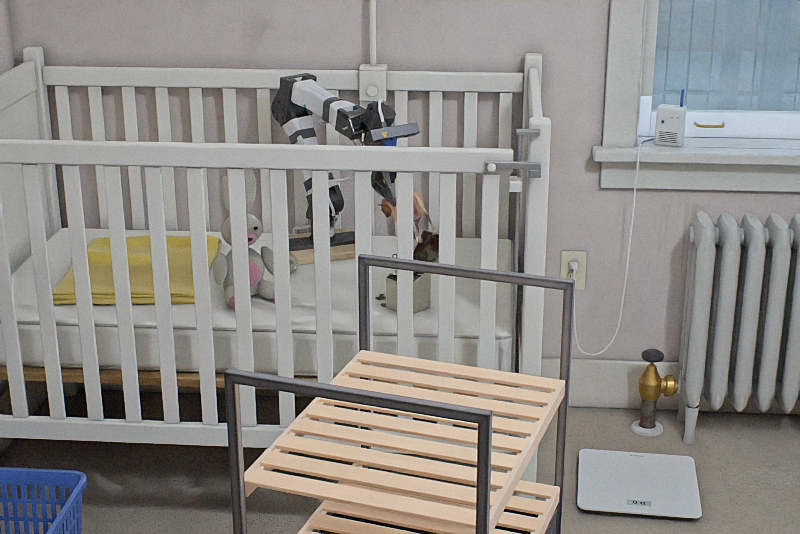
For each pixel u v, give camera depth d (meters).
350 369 1.595
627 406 3.506
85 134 3.369
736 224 3.131
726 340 3.193
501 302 2.847
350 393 1.229
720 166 3.234
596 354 3.395
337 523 1.535
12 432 2.765
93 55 3.288
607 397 3.501
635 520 2.957
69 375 2.763
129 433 2.740
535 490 1.609
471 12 3.165
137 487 3.106
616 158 3.202
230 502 3.038
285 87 3.077
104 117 3.347
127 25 3.252
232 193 2.527
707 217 3.186
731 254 3.109
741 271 3.205
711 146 3.243
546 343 3.473
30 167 2.544
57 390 2.725
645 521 2.952
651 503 2.984
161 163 2.510
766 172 3.230
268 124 3.265
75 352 2.764
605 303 3.416
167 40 3.257
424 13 3.176
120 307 2.640
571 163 3.283
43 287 2.639
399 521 1.539
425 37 3.197
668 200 3.297
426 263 1.581
